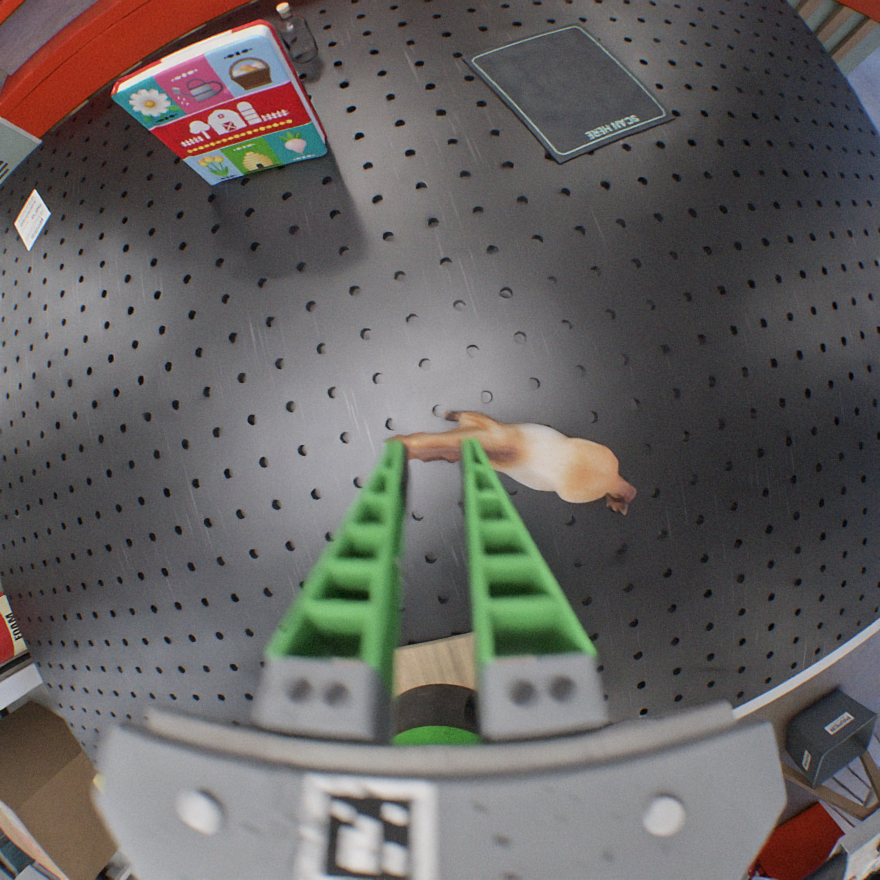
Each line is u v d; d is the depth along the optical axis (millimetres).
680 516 417
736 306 397
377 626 68
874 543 397
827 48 560
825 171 368
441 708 398
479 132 403
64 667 496
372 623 69
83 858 900
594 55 381
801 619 412
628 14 372
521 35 388
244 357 436
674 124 385
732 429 407
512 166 410
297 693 56
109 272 442
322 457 437
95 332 448
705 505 414
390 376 427
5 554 491
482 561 80
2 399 470
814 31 511
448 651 432
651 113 384
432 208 413
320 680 59
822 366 392
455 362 422
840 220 373
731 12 352
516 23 389
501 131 402
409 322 434
